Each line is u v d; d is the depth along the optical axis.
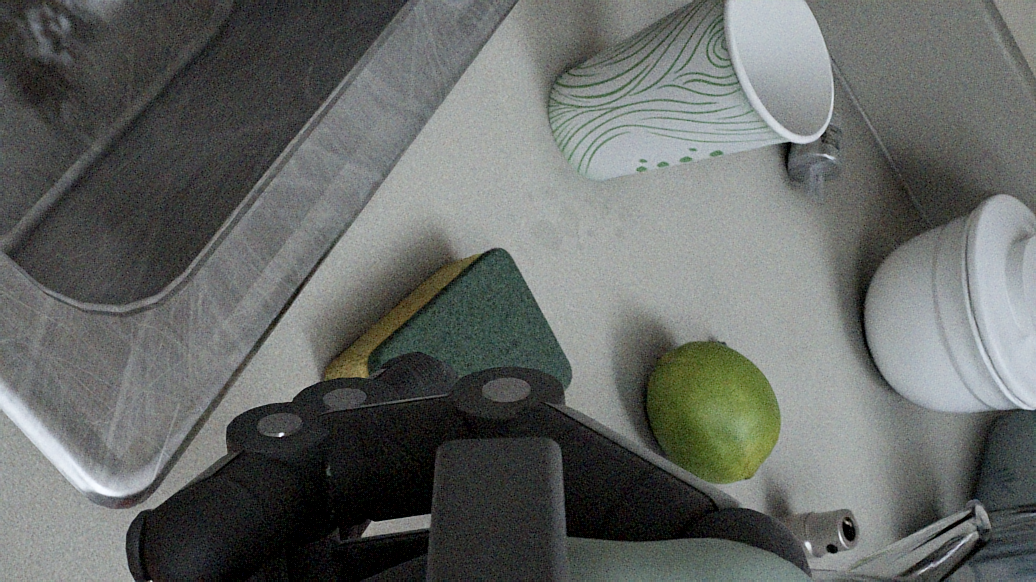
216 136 0.693
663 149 0.728
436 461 0.189
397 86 0.680
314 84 0.677
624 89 0.722
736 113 0.692
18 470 0.511
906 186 1.010
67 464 0.522
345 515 0.243
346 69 0.670
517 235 0.721
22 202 0.736
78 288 0.630
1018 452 0.992
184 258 0.591
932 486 0.954
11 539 0.504
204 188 0.644
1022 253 0.874
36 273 0.677
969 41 0.930
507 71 0.741
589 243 0.758
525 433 0.239
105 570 0.527
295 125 0.646
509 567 0.167
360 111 0.660
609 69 0.731
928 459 0.957
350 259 0.641
